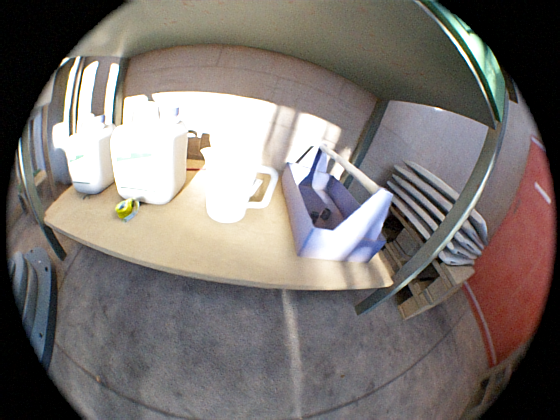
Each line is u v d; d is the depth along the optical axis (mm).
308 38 201
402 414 154
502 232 445
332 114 540
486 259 613
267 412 196
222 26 158
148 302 305
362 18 69
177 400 154
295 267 322
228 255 295
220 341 311
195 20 104
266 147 623
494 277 471
